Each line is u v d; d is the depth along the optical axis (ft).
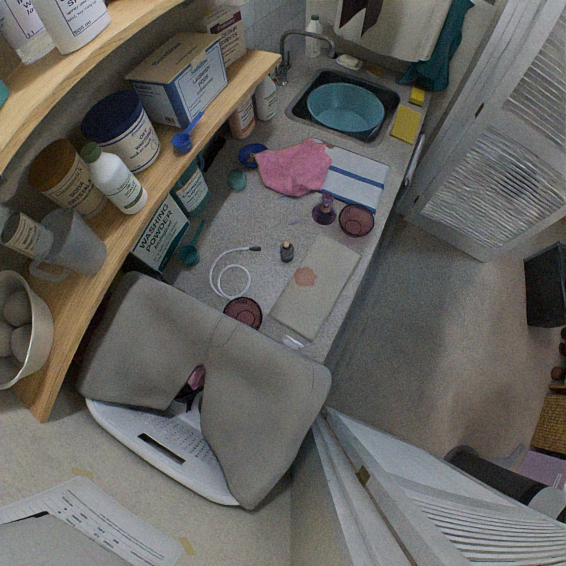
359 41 2.997
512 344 5.273
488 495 2.156
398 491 1.529
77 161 1.296
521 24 1.578
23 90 0.719
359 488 1.699
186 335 1.877
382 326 5.472
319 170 2.875
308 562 1.071
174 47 1.499
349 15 1.880
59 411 1.556
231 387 1.849
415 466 2.659
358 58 3.664
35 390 1.322
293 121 3.241
